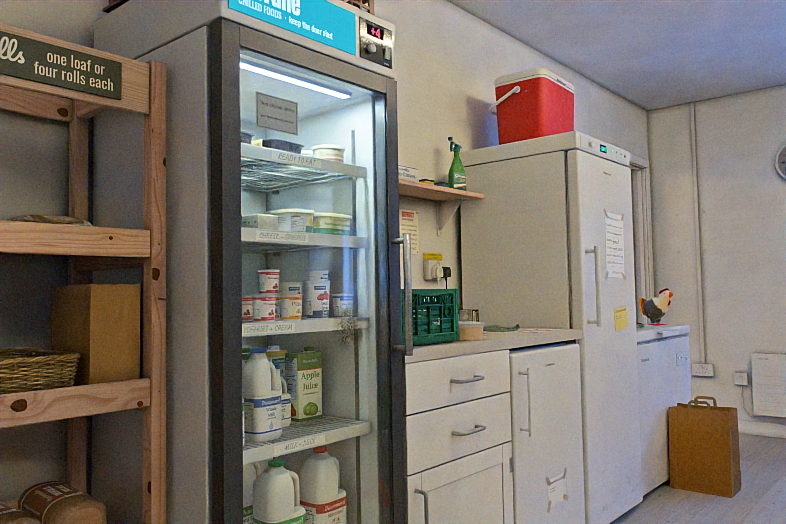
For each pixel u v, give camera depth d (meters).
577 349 2.733
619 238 3.125
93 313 1.455
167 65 1.611
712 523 2.992
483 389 2.194
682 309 5.145
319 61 1.691
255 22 1.545
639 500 3.160
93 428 1.810
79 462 1.771
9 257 1.717
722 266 4.966
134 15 1.724
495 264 3.079
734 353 4.897
